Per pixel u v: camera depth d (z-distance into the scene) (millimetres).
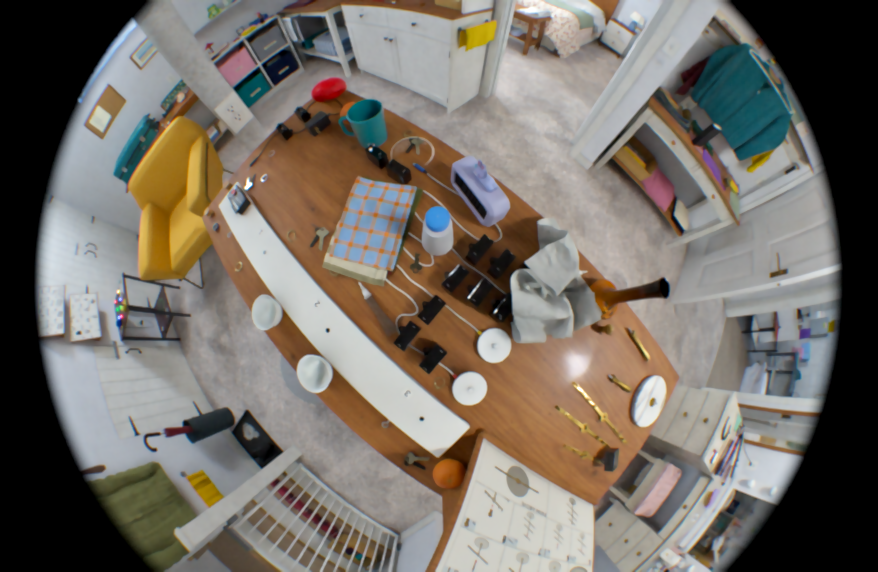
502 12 780
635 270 1340
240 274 446
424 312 403
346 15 954
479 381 408
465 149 1460
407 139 499
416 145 489
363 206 456
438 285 446
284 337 426
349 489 1104
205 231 935
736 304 1132
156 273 771
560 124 1528
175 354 1103
